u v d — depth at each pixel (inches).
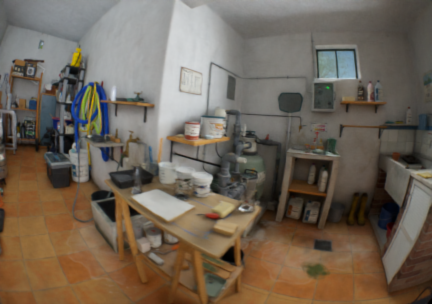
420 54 39.74
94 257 30.57
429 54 32.23
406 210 22.40
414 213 17.83
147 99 56.38
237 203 33.27
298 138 81.64
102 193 61.85
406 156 44.28
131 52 67.19
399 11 39.64
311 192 61.06
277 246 47.75
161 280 29.99
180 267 22.18
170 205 29.02
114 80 73.73
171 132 56.75
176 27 57.11
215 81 79.03
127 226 30.69
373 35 62.12
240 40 101.69
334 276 25.64
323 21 69.42
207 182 35.68
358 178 60.91
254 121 96.08
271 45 94.99
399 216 25.37
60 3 76.28
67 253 26.46
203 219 26.36
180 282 22.99
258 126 94.47
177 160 59.07
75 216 46.69
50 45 122.46
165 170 40.44
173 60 56.82
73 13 92.51
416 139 43.20
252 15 76.70
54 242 27.62
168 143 55.60
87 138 57.70
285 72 89.25
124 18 78.70
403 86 51.70
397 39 53.42
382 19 50.51
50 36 120.68
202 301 17.62
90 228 43.65
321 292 21.24
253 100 97.93
